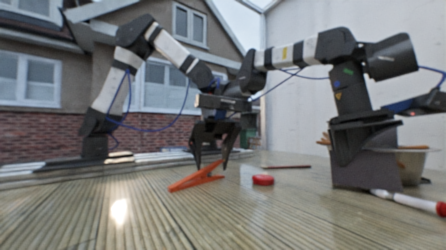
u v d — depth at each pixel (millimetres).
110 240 179
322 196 294
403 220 221
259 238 179
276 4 1007
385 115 301
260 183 350
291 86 926
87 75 4309
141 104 3730
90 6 3161
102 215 232
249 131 7482
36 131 3795
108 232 193
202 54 4577
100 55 3712
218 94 346
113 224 209
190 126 4380
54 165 412
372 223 212
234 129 384
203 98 322
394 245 173
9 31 3444
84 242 178
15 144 3624
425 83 533
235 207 252
